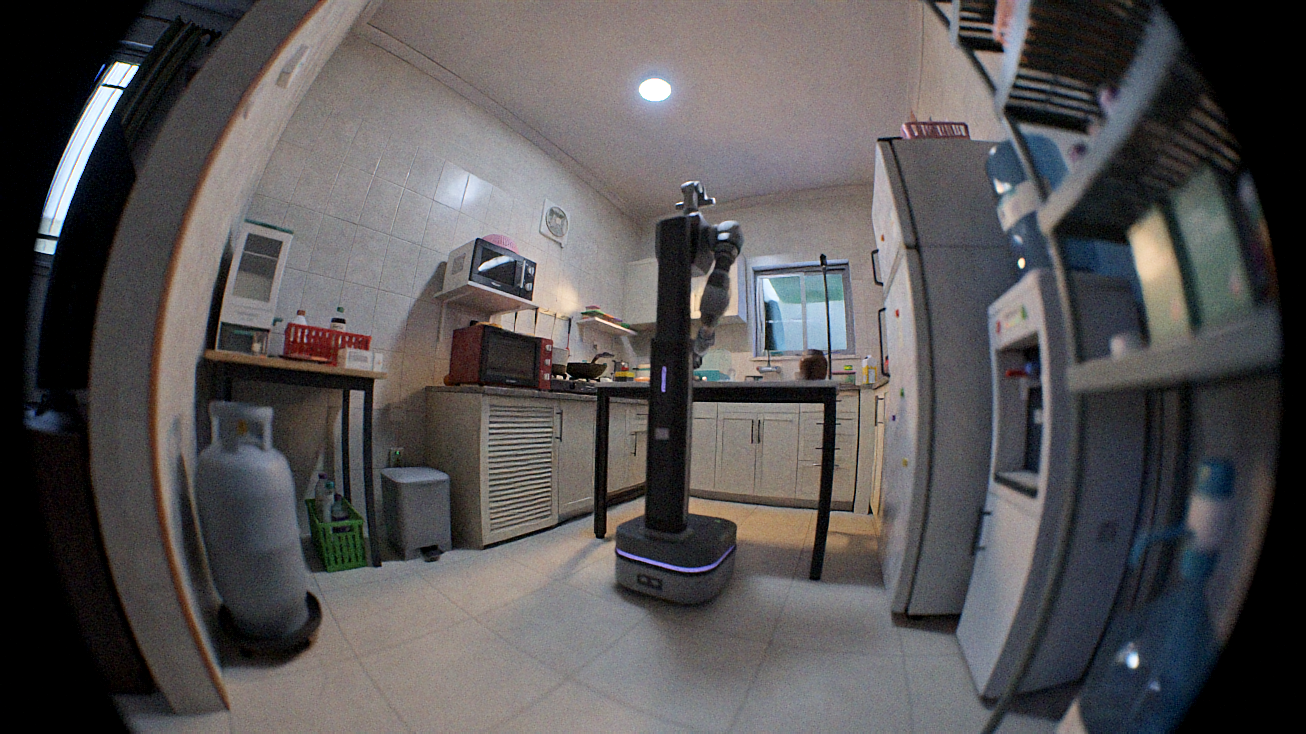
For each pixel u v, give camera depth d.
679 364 1.172
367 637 0.601
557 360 2.121
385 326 1.488
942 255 0.831
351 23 0.746
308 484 1.087
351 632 0.591
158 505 0.158
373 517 1.020
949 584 0.726
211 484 0.335
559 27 1.320
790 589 1.150
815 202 2.883
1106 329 0.319
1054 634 0.291
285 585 0.443
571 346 2.795
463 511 1.457
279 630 0.389
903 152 0.884
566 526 1.860
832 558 1.395
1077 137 0.323
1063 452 0.372
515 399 1.600
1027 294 0.464
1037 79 0.231
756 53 1.481
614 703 0.590
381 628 0.664
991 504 0.616
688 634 0.896
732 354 3.179
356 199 1.252
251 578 0.361
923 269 0.876
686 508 1.170
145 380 0.158
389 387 1.514
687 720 0.538
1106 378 0.219
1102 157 0.137
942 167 0.816
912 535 0.816
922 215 0.862
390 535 1.185
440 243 1.745
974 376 0.771
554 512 1.797
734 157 2.552
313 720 0.256
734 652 0.794
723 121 2.138
